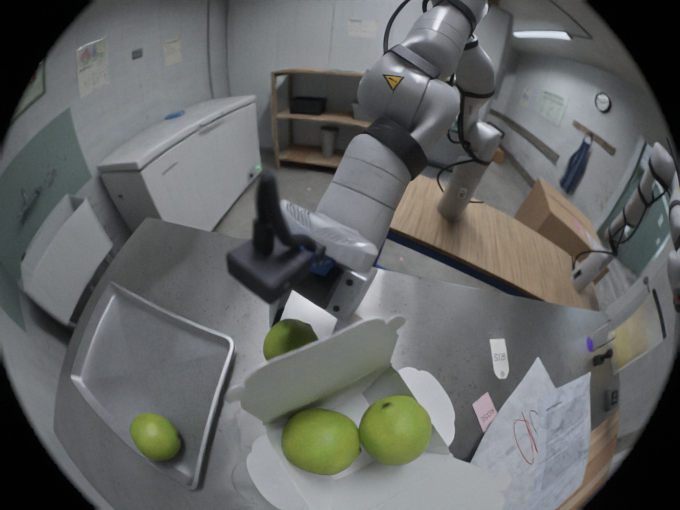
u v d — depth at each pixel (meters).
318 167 2.352
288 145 2.407
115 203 1.009
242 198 1.900
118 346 0.218
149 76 0.888
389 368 0.193
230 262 0.109
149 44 0.666
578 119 1.255
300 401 0.151
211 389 0.223
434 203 0.715
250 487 0.143
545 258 0.605
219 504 0.110
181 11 0.671
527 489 0.092
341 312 0.202
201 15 0.903
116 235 1.148
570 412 0.172
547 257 0.611
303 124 2.253
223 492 0.127
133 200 0.939
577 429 0.135
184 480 0.113
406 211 0.665
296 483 0.112
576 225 0.936
